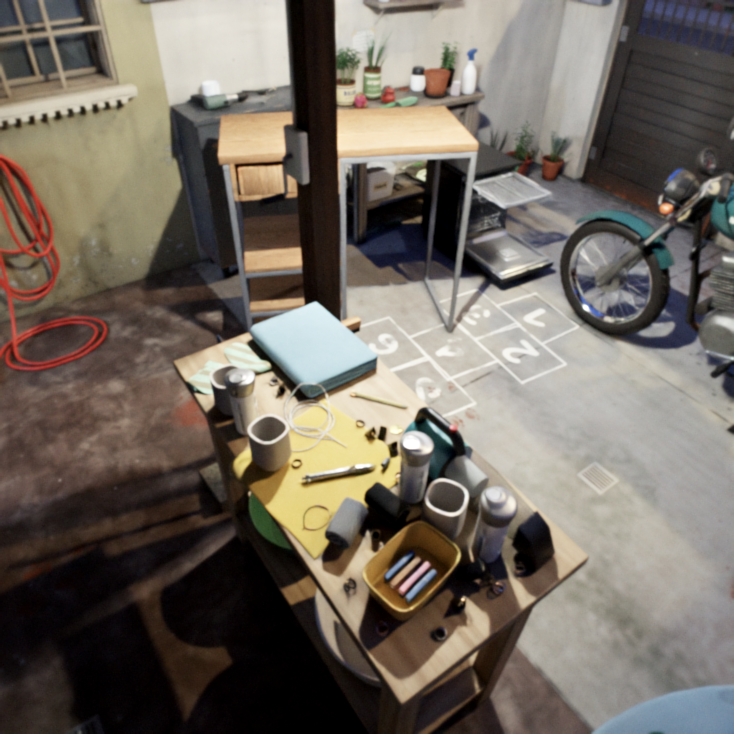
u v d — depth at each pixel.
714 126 3.456
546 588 1.021
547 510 2.112
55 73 2.575
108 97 2.569
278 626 1.766
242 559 1.938
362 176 3.308
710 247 3.681
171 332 2.882
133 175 2.904
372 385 1.421
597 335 2.931
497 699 1.613
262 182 2.218
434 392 2.585
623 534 2.037
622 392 2.607
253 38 2.865
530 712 1.587
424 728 1.381
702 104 3.474
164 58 2.676
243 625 1.765
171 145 2.932
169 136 2.900
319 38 1.307
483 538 1.011
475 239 3.414
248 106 2.792
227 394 1.271
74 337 2.838
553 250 3.592
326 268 1.726
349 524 1.057
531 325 2.984
